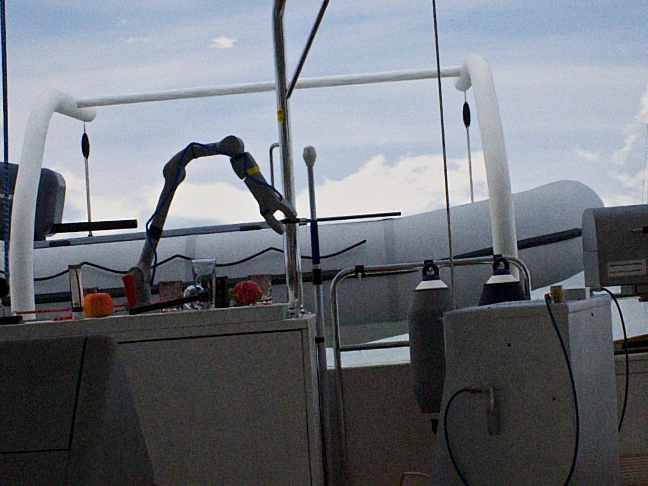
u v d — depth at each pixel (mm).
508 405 2508
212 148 4722
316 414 4590
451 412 2547
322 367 4846
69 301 5889
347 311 5919
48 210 6542
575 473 2464
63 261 5945
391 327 6523
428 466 5045
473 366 2531
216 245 5945
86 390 1932
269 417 4462
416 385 4856
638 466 3313
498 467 2515
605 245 4613
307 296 5875
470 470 2535
